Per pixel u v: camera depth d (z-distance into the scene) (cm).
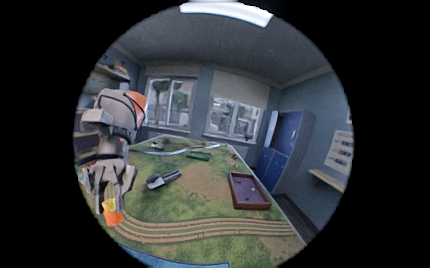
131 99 17.4
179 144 91.2
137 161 46.8
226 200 34.4
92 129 83.0
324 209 54.0
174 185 37.4
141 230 14.6
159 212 22.5
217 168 61.9
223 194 37.9
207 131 213.6
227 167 65.8
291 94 148.5
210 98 194.3
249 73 169.1
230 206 31.3
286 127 124.8
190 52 128.5
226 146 126.1
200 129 208.4
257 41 79.6
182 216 23.7
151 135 203.0
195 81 179.8
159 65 150.9
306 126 97.1
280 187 126.9
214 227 21.8
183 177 44.9
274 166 140.7
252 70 156.8
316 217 59.4
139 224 16.0
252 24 55.1
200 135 212.4
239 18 51.2
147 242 12.3
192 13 48.8
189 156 69.9
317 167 84.9
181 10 43.4
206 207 29.4
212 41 97.5
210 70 170.7
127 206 19.4
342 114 51.3
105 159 11.8
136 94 19.8
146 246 11.2
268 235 18.4
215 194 37.2
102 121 8.8
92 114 7.3
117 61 89.2
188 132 200.5
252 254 13.2
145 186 31.2
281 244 14.4
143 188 29.8
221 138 207.0
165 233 16.6
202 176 49.4
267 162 161.0
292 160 111.8
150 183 32.2
